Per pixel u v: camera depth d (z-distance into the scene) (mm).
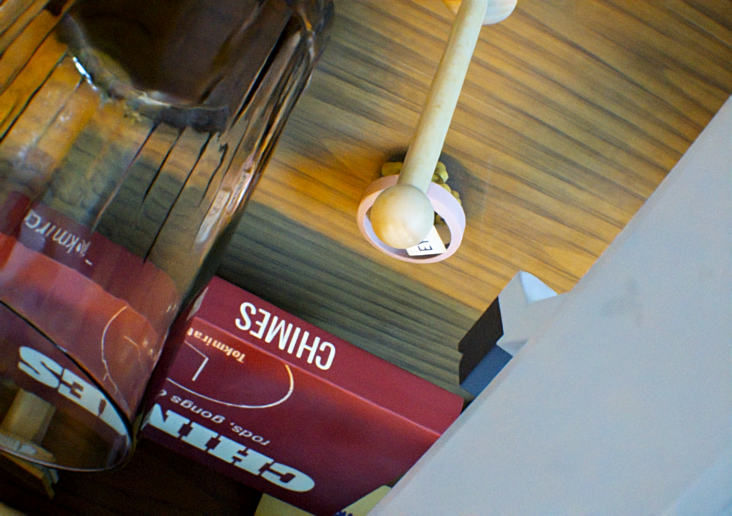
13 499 482
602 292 68
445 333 384
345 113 297
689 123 258
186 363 330
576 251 320
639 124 265
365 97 289
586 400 59
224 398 344
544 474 58
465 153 297
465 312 368
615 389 56
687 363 50
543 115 274
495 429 70
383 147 305
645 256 65
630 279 65
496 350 114
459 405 330
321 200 336
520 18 247
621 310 63
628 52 245
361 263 360
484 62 264
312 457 366
